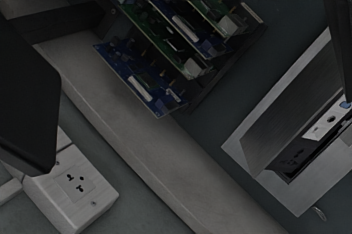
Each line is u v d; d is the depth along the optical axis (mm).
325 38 496
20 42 99
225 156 662
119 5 503
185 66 527
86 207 456
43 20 506
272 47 588
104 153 564
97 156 552
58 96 116
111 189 499
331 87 476
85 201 460
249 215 650
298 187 569
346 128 532
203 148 666
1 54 90
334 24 88
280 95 529
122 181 559
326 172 553
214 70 600
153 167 571
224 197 636
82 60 590
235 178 671
